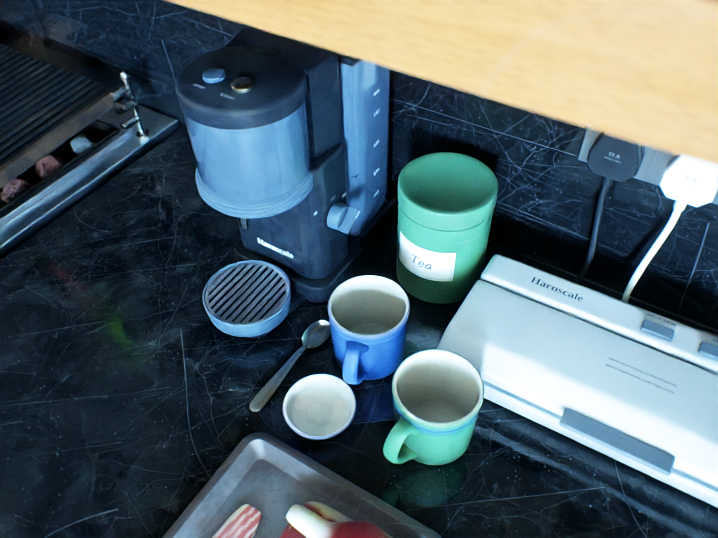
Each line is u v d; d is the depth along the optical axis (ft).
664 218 2.266
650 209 2.273
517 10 0.899
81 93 3.166
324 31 1.103
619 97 0.899
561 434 2.163
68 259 2.756
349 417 2.137
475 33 0.955
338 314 2.329
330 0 1.056
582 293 2.278
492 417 2.210
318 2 1.071
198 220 2.909
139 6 3.043
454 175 2.356
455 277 2.444
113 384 2.326
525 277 2.334
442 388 2.195
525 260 2.709
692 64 0.821
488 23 0.934
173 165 3.183
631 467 2.080
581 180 2.349
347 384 2.216
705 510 1.982
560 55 0.907
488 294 2.291
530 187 2.491
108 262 2.740
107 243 2.818
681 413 1.957
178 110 3.394
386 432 2.178
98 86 3.215
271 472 2.084
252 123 1.843
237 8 1.176
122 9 3.122
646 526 1.952
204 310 2.553
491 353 2.132
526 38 0.918
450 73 1.021
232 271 2.555
